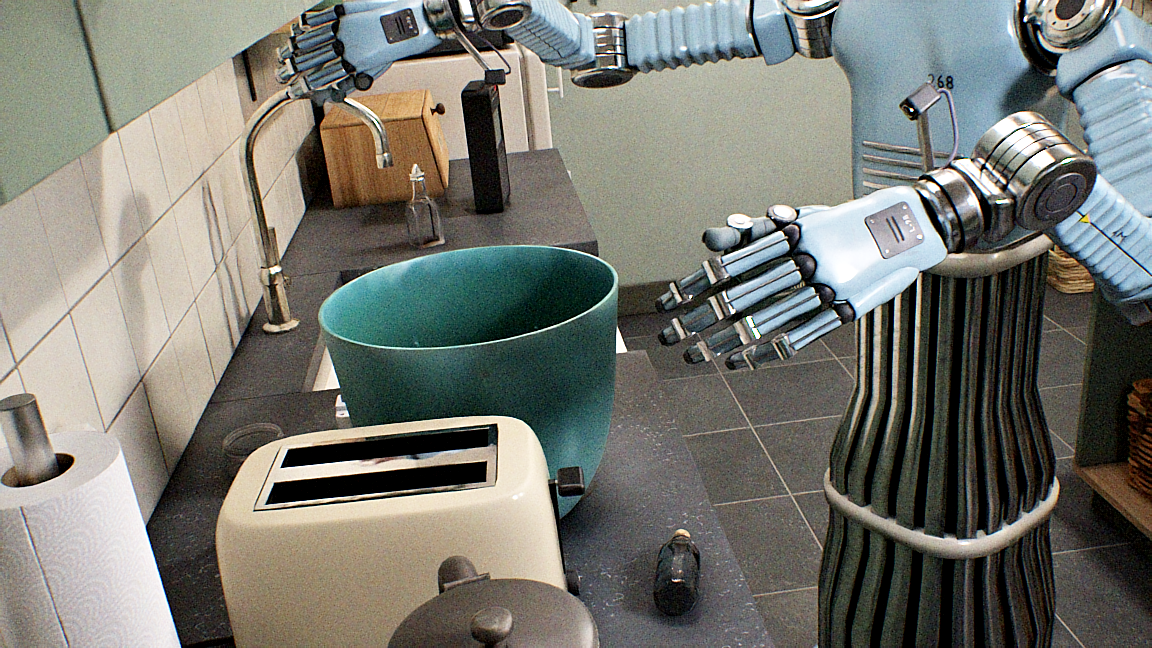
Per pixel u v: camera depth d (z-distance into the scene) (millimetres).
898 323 1394
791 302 741
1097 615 2223
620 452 1202
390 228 2172
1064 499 2634
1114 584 2312
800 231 741
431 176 2357
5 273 893
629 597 952
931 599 1458
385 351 921
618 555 1014
